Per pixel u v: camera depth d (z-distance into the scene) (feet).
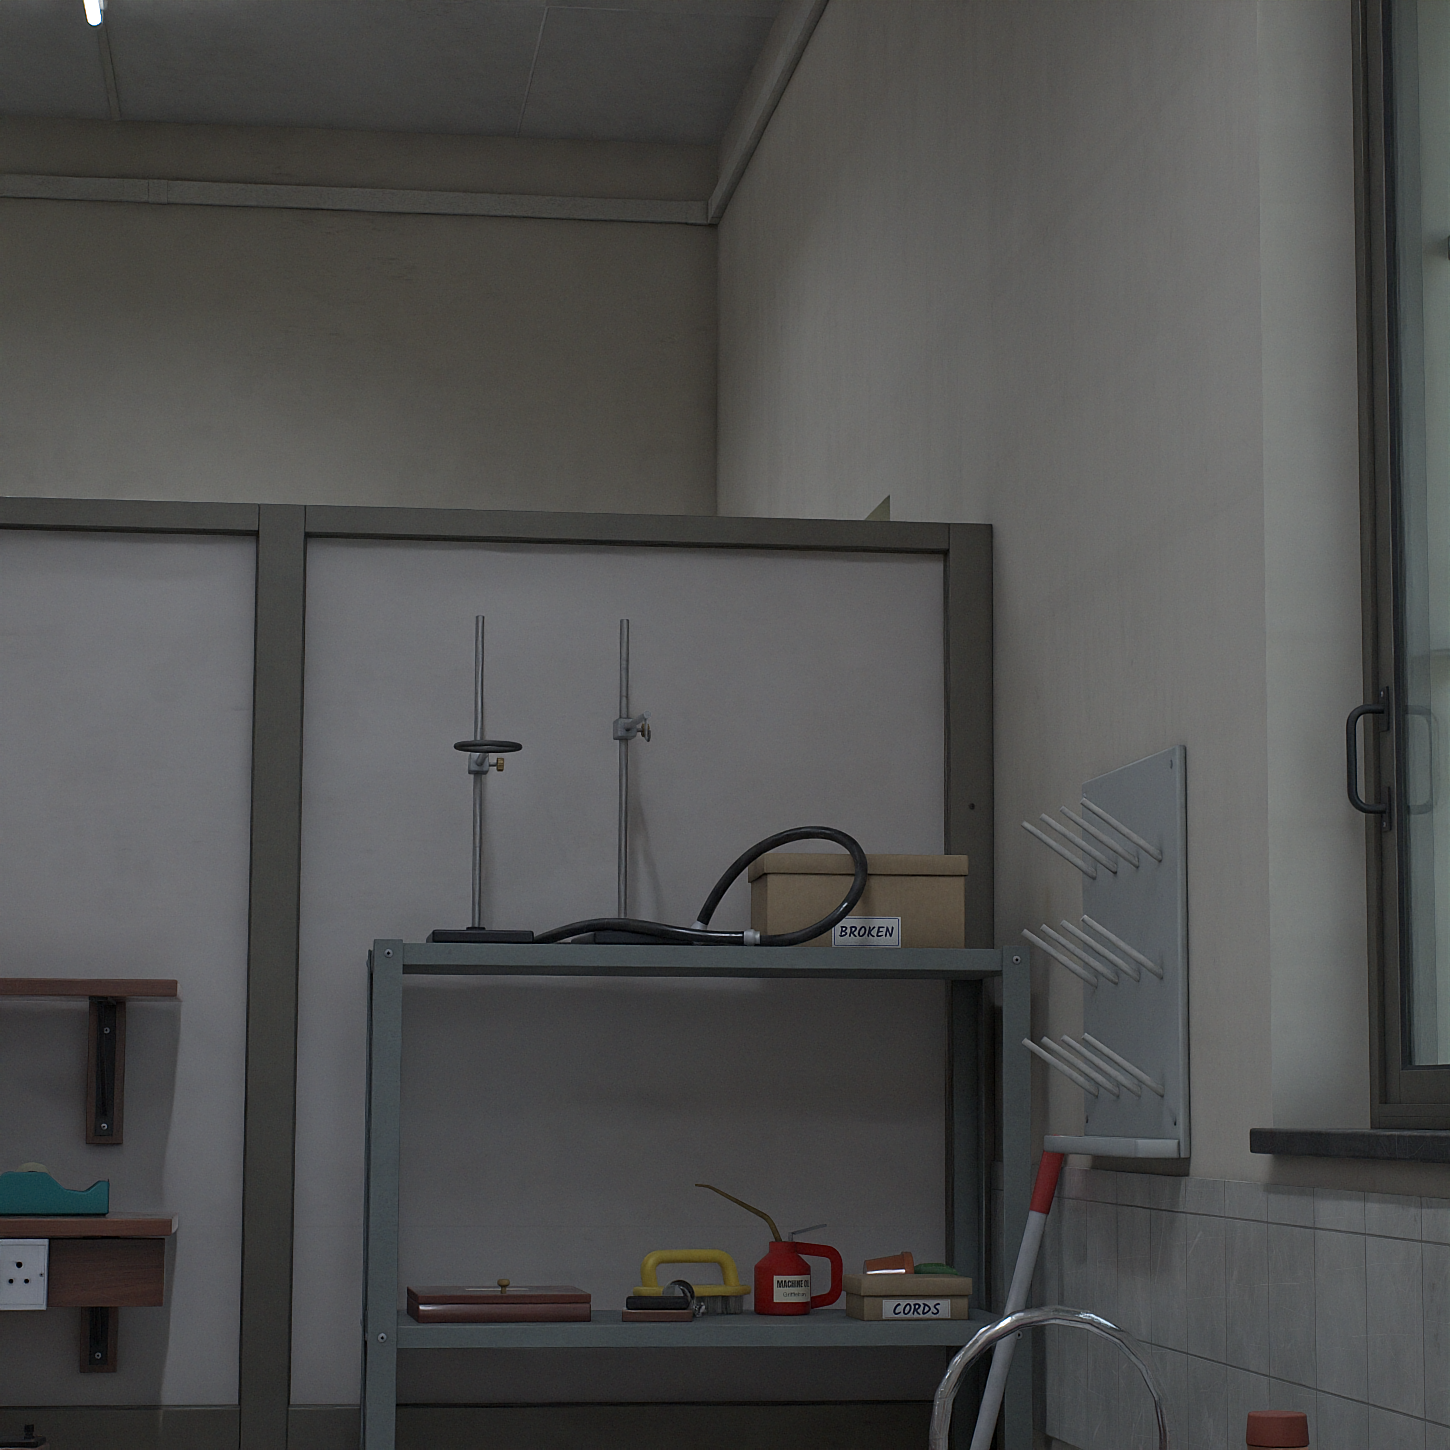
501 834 14.893
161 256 24.993
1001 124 15.244
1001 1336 10.144
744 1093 14.906
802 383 21.118
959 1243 14.823
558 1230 14.729
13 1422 14.249
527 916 14.867
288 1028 14.589
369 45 23.268
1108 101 13.223
